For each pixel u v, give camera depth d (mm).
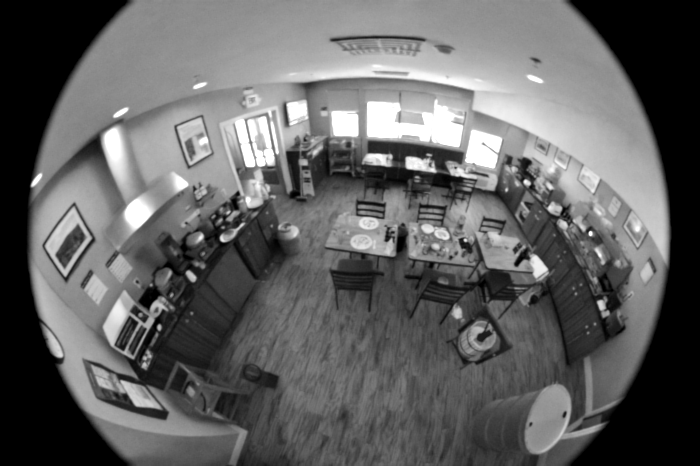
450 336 1851
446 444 902
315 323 2105
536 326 1636
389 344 1874
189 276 1536
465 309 2086
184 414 680
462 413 1135
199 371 1214
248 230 2225
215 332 1673
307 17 446
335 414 1308
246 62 959
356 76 3286
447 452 822
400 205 3904
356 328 2047
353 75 3076
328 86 3822
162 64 345
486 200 4060
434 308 2160
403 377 1572
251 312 2188
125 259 1006
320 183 4800
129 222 878
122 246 780
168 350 1021
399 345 1854
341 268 2132
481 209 3759
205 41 373
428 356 1713
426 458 824
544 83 596
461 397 1280
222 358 1666
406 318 2100
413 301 2267
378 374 1624
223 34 386
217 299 1745
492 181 4138
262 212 2468
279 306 2274
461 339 1693
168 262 1567
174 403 733
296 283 2551
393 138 4465
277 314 2186
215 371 1521
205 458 428
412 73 2324
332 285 2517
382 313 2176
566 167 1945
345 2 340
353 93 3838
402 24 524
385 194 4259
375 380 1576
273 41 672
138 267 1168
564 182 2078
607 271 927
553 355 1214
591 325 815
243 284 2232
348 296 2381
